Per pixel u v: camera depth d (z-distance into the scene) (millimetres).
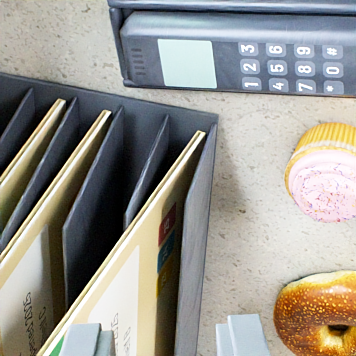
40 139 692
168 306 766
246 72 603
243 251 782
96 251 716
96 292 603
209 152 690
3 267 606
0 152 676
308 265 774
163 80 623
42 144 698
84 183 649
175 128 711
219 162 727
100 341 159
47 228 659
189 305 757
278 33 584
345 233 742
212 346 869
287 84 601
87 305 595
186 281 709
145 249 665
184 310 732
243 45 591
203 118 698
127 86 654
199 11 614
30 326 681
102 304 620
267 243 769
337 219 664
